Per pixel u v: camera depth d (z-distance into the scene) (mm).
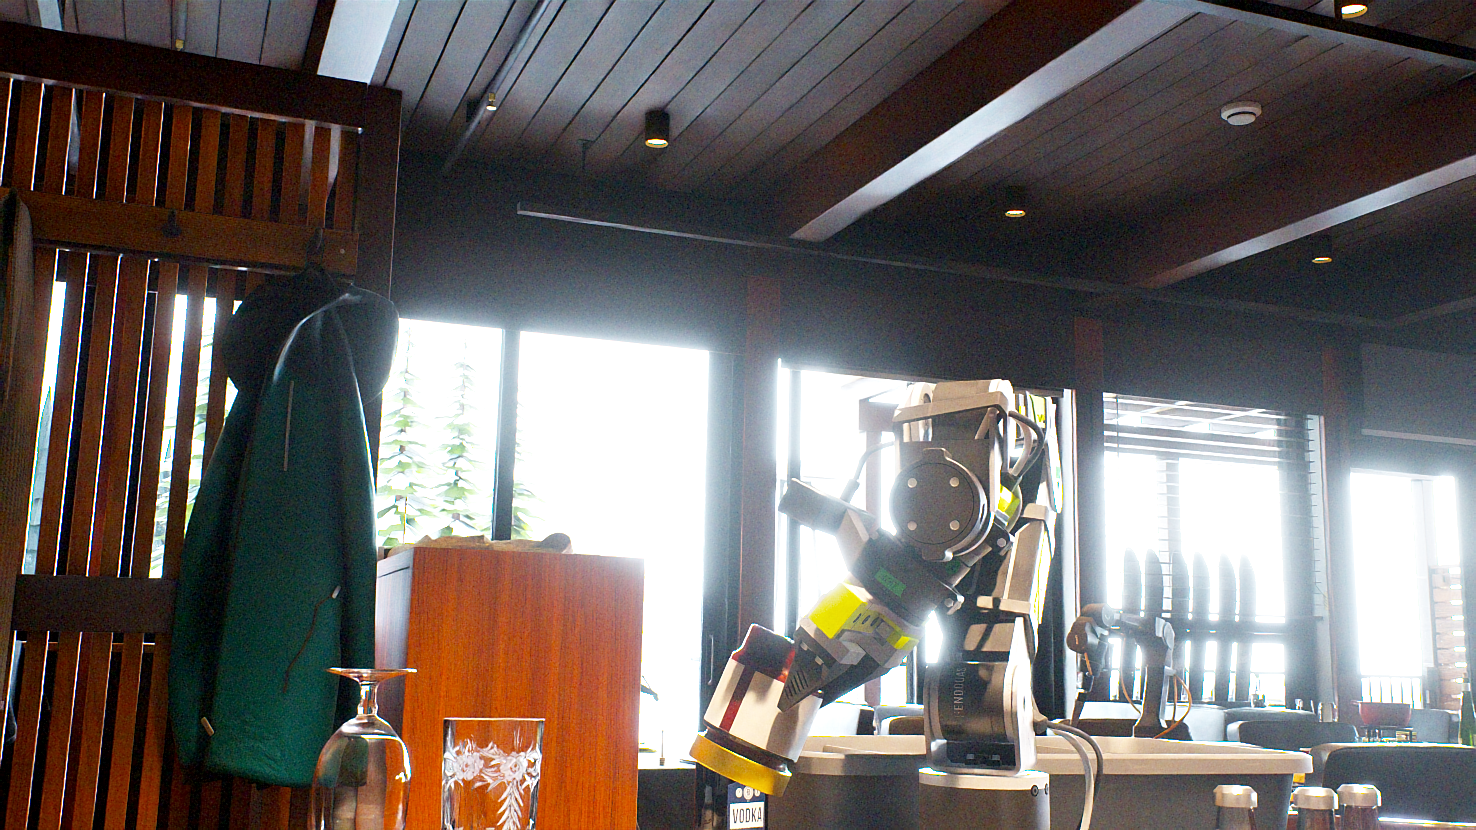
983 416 998
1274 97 5108
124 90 2360
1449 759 3102
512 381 5990
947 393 1014
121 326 5321
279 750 2140
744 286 6302
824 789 1184
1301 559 7281
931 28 4604
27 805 2179
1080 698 3407
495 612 2283
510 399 5975
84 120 2355
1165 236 6337
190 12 4619
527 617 2301
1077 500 6785
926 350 6600
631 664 2353
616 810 2308
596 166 5952
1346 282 7059
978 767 1036
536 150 5781
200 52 4923
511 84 5124
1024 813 1014
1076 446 6829
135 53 2375
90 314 5418
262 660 2166
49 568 2237
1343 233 6659
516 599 2298
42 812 2185
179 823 2251
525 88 5156
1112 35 3982
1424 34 4596
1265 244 5889
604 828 2296
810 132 5520
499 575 2294
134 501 5377
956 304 6698
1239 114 5162
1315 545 7392
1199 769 1285
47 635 2223
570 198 6054
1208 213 6082
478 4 4506
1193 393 7136
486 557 2291
